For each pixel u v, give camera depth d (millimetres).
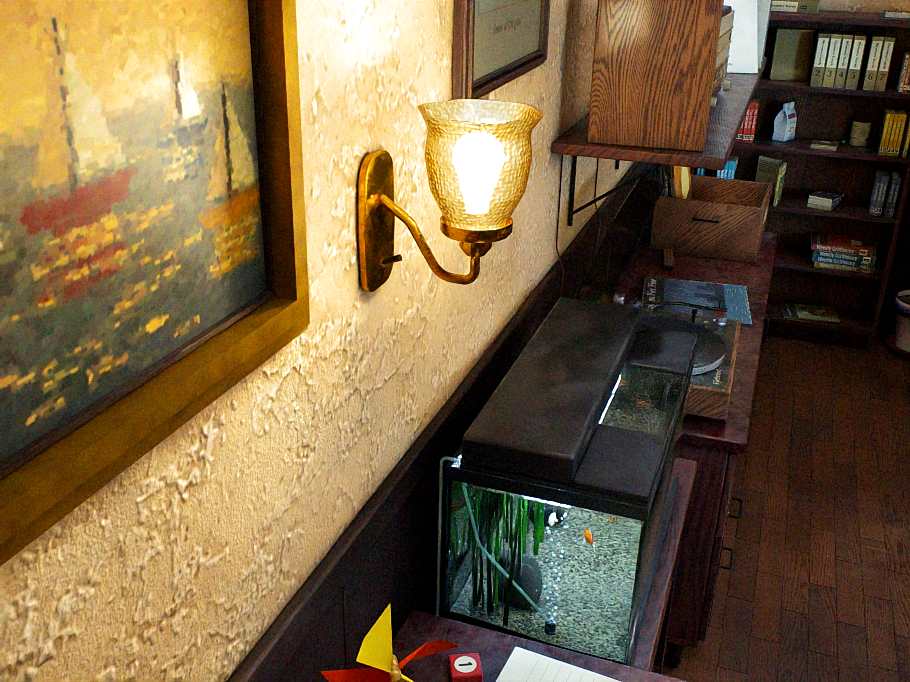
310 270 1014
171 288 757
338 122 1021
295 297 907
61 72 607
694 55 1833
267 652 1020
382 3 1079
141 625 817
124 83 666
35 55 584
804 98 4225
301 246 899
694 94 1862
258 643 1029
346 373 1149
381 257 1163
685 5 1801
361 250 1120
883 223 4317
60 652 719
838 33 3920
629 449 1421
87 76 630
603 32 1858
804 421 3696
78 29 615
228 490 922
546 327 1741
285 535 1059
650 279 2983
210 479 887
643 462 1388
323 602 1143
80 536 720
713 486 2165
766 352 4280
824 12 3965
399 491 1344
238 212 834
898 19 3747
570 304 1847
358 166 1088
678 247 3247
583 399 1484
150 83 692
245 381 920
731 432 2118
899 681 2438
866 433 3620
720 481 2154
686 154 1881
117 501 757
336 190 1043
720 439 2093
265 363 952
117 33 651
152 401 713
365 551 1252
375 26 1071
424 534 1534
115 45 651
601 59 1880
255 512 983
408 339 1337
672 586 2173
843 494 3229
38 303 620
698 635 2348
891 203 4062
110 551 758
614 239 2908
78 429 672
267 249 885
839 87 3961
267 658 1020
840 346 4359
